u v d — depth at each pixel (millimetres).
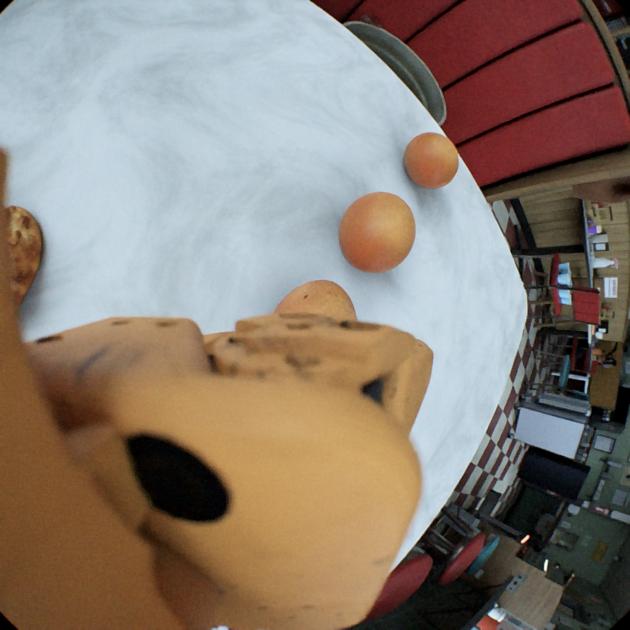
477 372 241
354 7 308
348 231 124
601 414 2635
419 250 185
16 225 61
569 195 1365
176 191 109
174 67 95
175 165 106
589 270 1187
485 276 239
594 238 1359
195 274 117
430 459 214
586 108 217
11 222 59
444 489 239
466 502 1921
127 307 102
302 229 141
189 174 110
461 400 229
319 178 144
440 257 198
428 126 193
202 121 109
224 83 111
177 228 111
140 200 101
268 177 130
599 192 362
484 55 278
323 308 105
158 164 102
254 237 129
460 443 240
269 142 128
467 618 696
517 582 883
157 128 99
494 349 259
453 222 207
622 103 142
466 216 219
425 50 339
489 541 960
